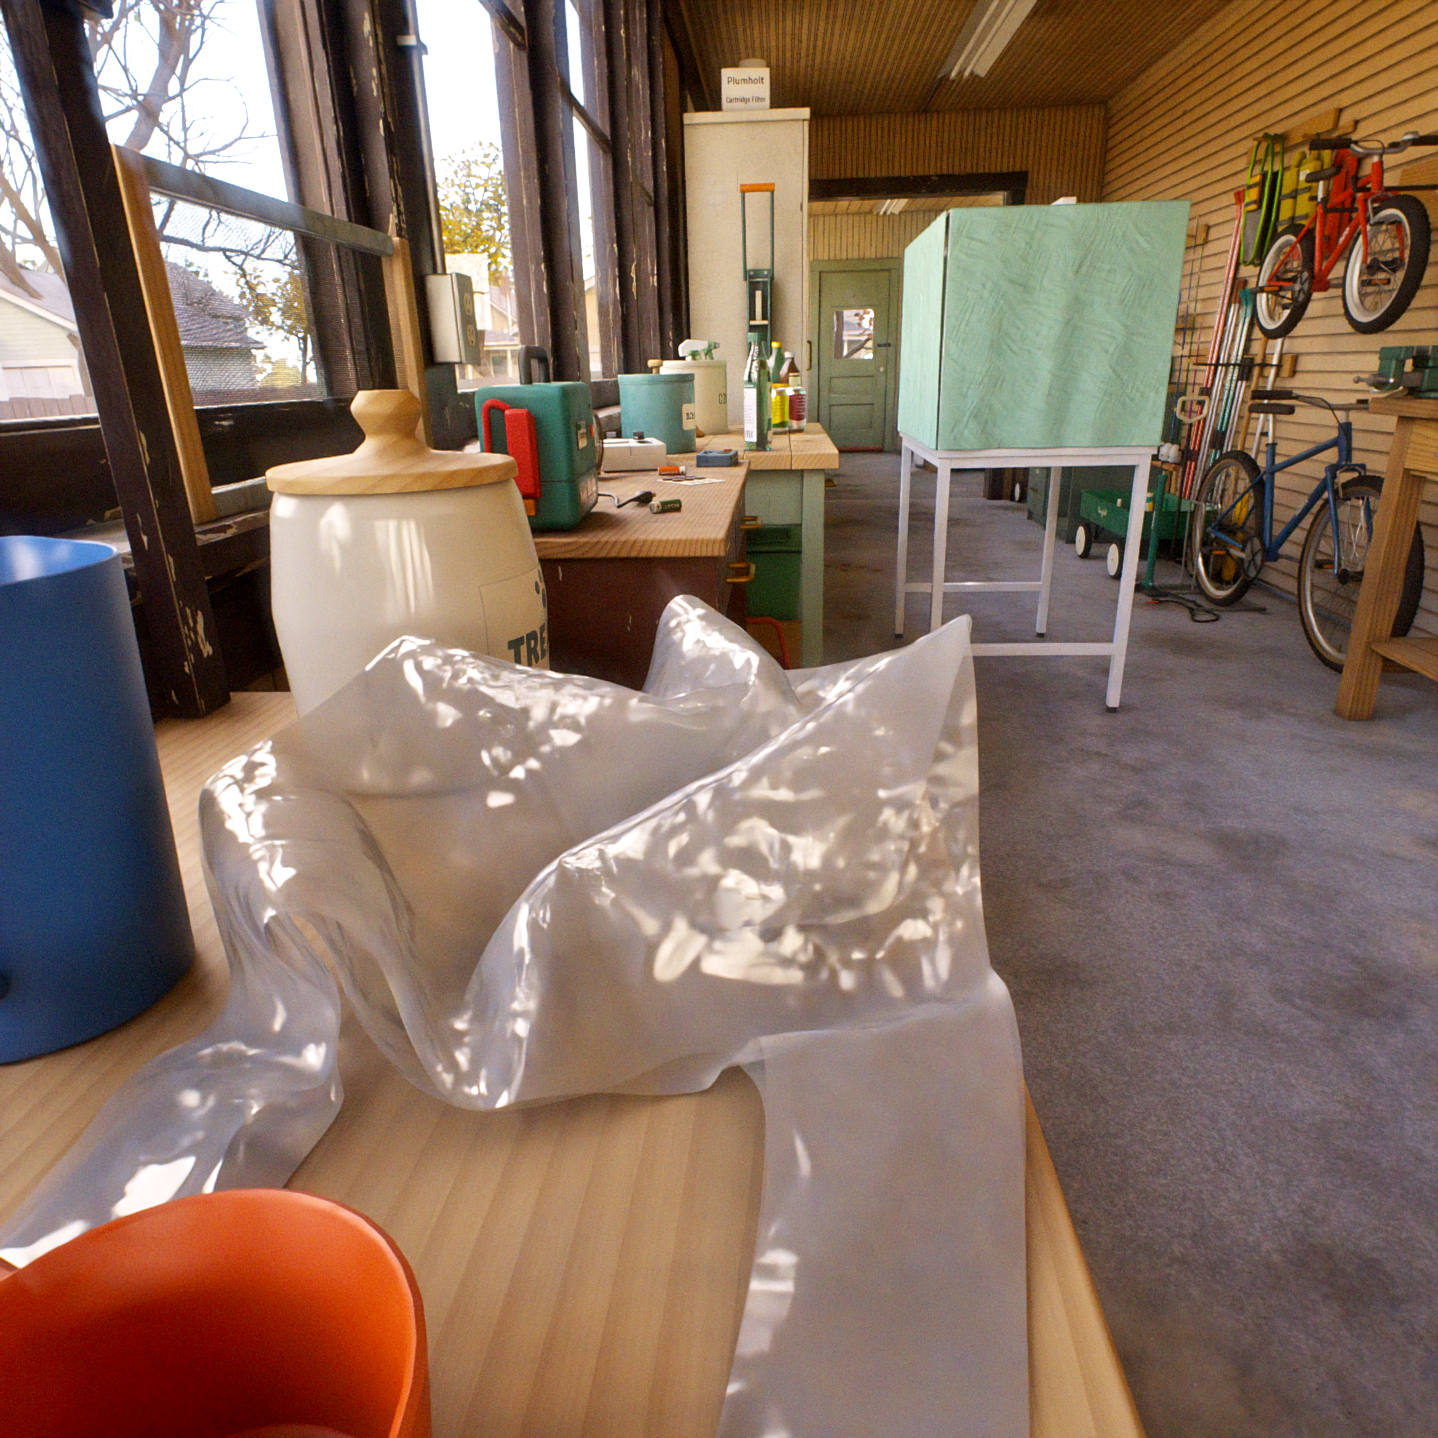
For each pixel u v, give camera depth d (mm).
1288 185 3862
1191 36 5100
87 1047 308
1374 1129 1328
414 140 1225
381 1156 261
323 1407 189
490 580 463
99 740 293
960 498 7505
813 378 11459
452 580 450
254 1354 186
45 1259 165
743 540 2014
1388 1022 1538
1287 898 1895
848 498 7693
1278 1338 1050
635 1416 195
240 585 775
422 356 1159
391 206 1174
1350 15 3729
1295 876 1974
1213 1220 1195
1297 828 2172
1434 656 2569
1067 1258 227
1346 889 1921
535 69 2021
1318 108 3952
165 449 566
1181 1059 1470
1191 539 4332
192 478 706
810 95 6133
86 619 284
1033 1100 1396
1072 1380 199
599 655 1155
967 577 4776
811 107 6338
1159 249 2445
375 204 1174
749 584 2868
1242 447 4467
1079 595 4355
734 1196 246
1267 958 1709
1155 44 5242
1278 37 4263
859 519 6642
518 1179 253
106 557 322
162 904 326
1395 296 2991
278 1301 183
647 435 2119
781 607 2890
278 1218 177
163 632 584
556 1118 273
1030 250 2464
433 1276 226
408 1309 155
